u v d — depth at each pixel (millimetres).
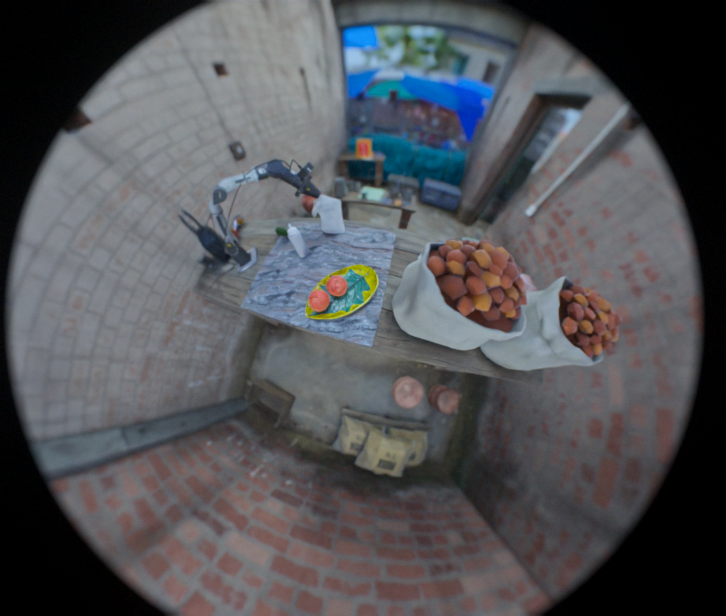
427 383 1330
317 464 863
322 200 504
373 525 403
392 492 679
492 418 760
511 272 182
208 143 347
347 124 1496
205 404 852
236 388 1260
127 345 299
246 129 477
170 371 563
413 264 396
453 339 334
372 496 631
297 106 645
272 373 1437
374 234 665
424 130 3267
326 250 646
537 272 626
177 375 615
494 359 407
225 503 290
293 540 251
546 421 363
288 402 1203
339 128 1404
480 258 203
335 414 1290
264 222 780
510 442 520
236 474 488
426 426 1112
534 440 378
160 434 356
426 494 646
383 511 505
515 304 207
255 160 706
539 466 271
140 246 294
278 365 1463
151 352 439
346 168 1988
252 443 819
